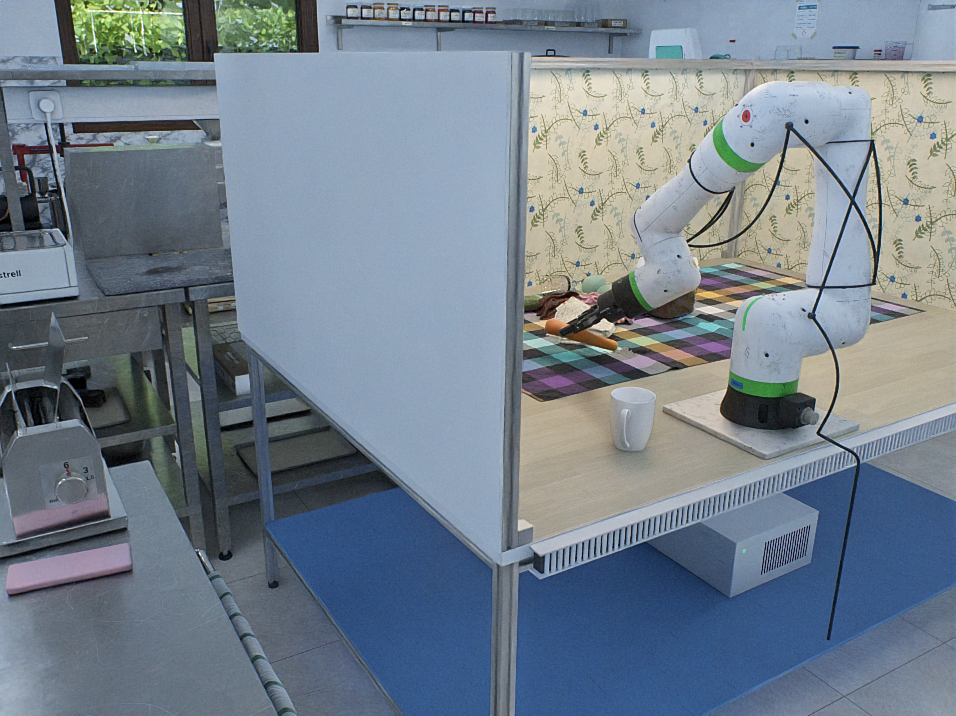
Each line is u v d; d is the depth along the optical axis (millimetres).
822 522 2520
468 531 1363
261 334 2140
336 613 2086
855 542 2416
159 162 2736
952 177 2502
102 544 1123
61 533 1113
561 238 2813
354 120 1456
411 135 1291
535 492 1462
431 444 1412
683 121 2946
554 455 1600
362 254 1522
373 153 1414
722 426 1701
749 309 1655
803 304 1664
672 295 1948
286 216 1833
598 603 2134
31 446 1062
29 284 2190
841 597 2166
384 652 1950
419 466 1467
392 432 1541
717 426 1701
